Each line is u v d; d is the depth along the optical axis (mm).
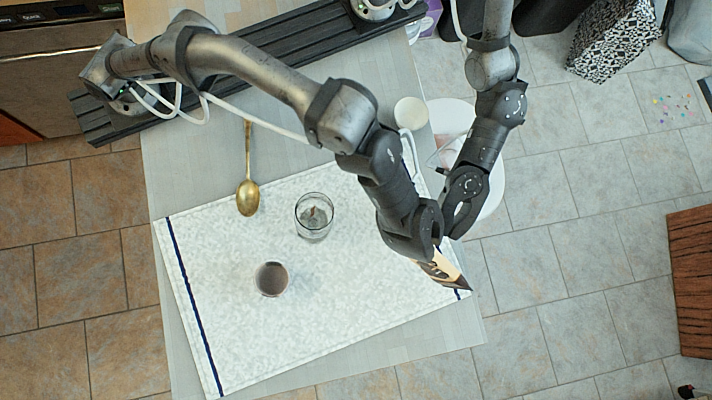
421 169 969
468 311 910
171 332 843
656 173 2071
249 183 908
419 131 988
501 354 1810
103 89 760
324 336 866
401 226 626
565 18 2047
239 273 876
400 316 890
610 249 1962
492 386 1779
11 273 1687
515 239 1927
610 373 1839
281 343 854
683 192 2063
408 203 602
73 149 1816
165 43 502
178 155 920
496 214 1943
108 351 1662
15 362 1622
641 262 1964
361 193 938
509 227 1936
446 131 1315
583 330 1868
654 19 1748
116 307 1699
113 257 1738
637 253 1971
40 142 1808
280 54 951
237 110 558
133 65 649
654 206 2032
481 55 677
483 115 745
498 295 1864
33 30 1137
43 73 1315
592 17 2053
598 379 1829
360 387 1726
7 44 1166
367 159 511
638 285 1938
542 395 1791
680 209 2042
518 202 1967
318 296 882
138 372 1657
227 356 839
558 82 2126
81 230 1749
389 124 985
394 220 620
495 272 1885
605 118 2108
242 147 938
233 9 1008
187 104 912
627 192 2033
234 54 473
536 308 1870
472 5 1819
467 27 1995
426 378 1759
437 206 655
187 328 843
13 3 992
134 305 1707
